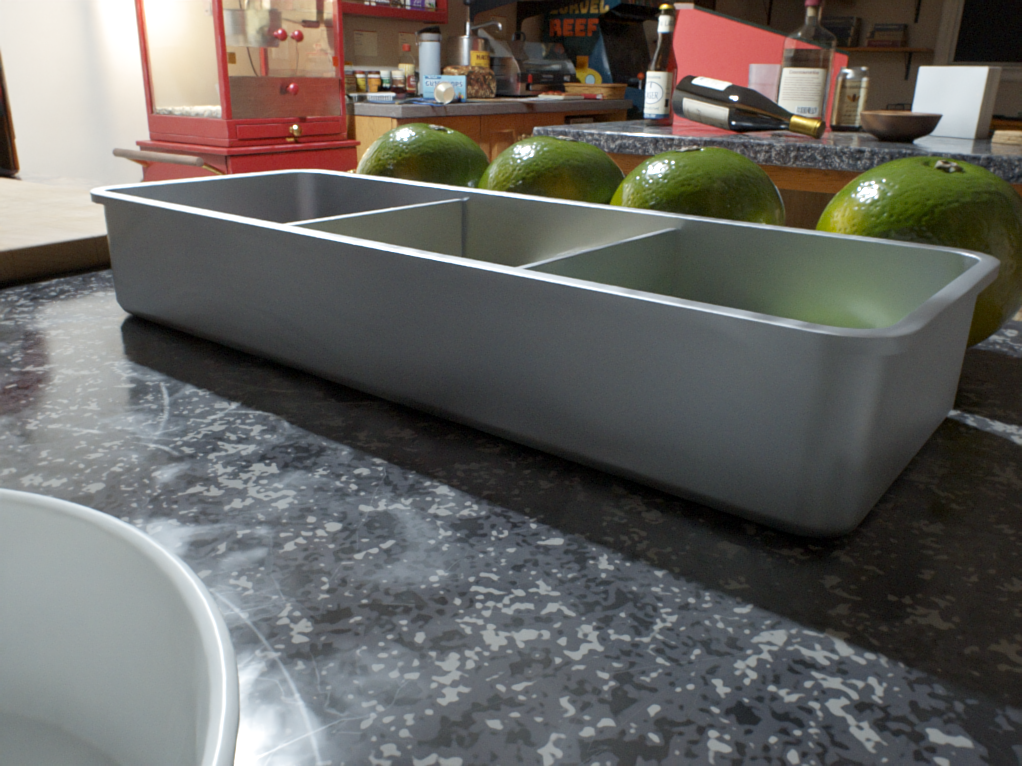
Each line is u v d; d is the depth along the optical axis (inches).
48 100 94.29
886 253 10.33
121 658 4.56
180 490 8.12
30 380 10.85
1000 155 48.33
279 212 16.09
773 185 13.42
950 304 7.50
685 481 7.88
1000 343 13.29
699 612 6.44
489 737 5.19
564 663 5.85
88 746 4.79
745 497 7.54
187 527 7.47
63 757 4.71
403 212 13.13
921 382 8.06
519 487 8.33
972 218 10.80
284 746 5.08
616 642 6.08
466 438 9.41
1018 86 215.60
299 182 16.25
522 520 7.71
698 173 12.94
